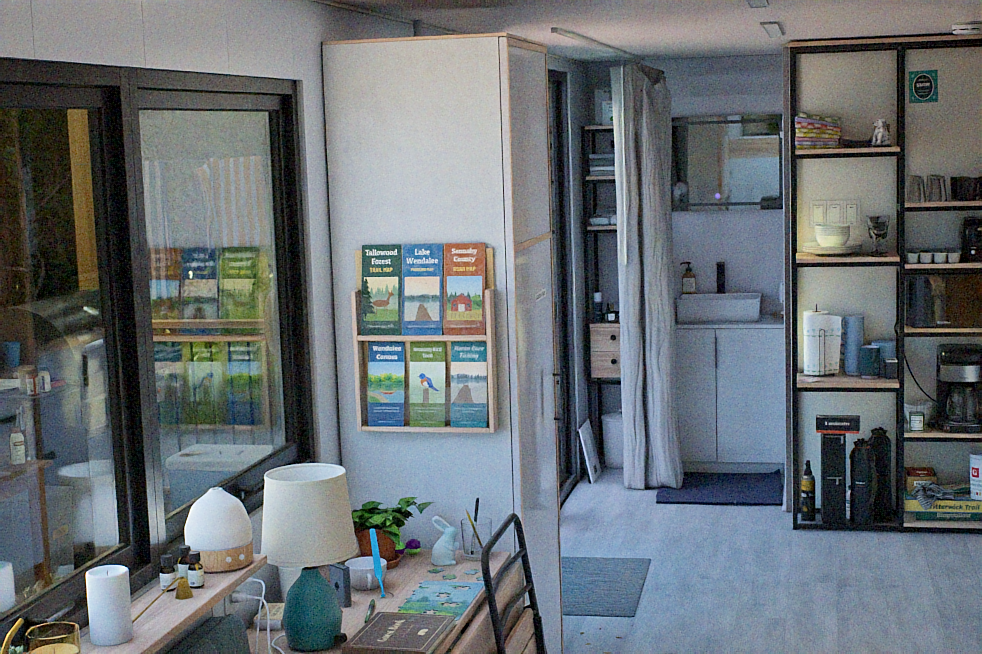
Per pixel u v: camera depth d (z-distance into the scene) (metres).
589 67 7.905
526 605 3.858
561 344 7.566
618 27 5.197
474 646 3.255
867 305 6.718
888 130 6.501
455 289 3.718
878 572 5.958
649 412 7.380
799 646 5.150
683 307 7.741
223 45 3.137
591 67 7.904
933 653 5.036
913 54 6.529
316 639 3.066
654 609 5.599
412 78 3.701
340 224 3.793
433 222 3.739
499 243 3.709
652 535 6.613
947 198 6.555
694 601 5.676
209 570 2.865
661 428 7.352
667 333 7.326
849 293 6.729
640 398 7.365
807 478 6.722
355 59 3.726
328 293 3.797
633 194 7.228
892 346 6.623
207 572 2.875
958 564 6.027
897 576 5.898
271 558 3.029
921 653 5.040
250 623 3.272
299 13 3.594
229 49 3.168
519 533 3.731
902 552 6.221
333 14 3.844
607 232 7.718
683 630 5.354
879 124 6.368
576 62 7.577
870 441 6.682
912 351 6.702
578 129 7.693
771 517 6.845
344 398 3.855
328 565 3.699
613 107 7.196
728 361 7.634
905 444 6.765
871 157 6.627
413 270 3.741
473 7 4.159
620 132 7.189
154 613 2.636
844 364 6.711
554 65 7.012
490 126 3.674
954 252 6.578
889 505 6.681
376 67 3.717
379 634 3.115
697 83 7.880
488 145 3.681
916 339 6.691
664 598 5.725
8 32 2.306
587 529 6.748
